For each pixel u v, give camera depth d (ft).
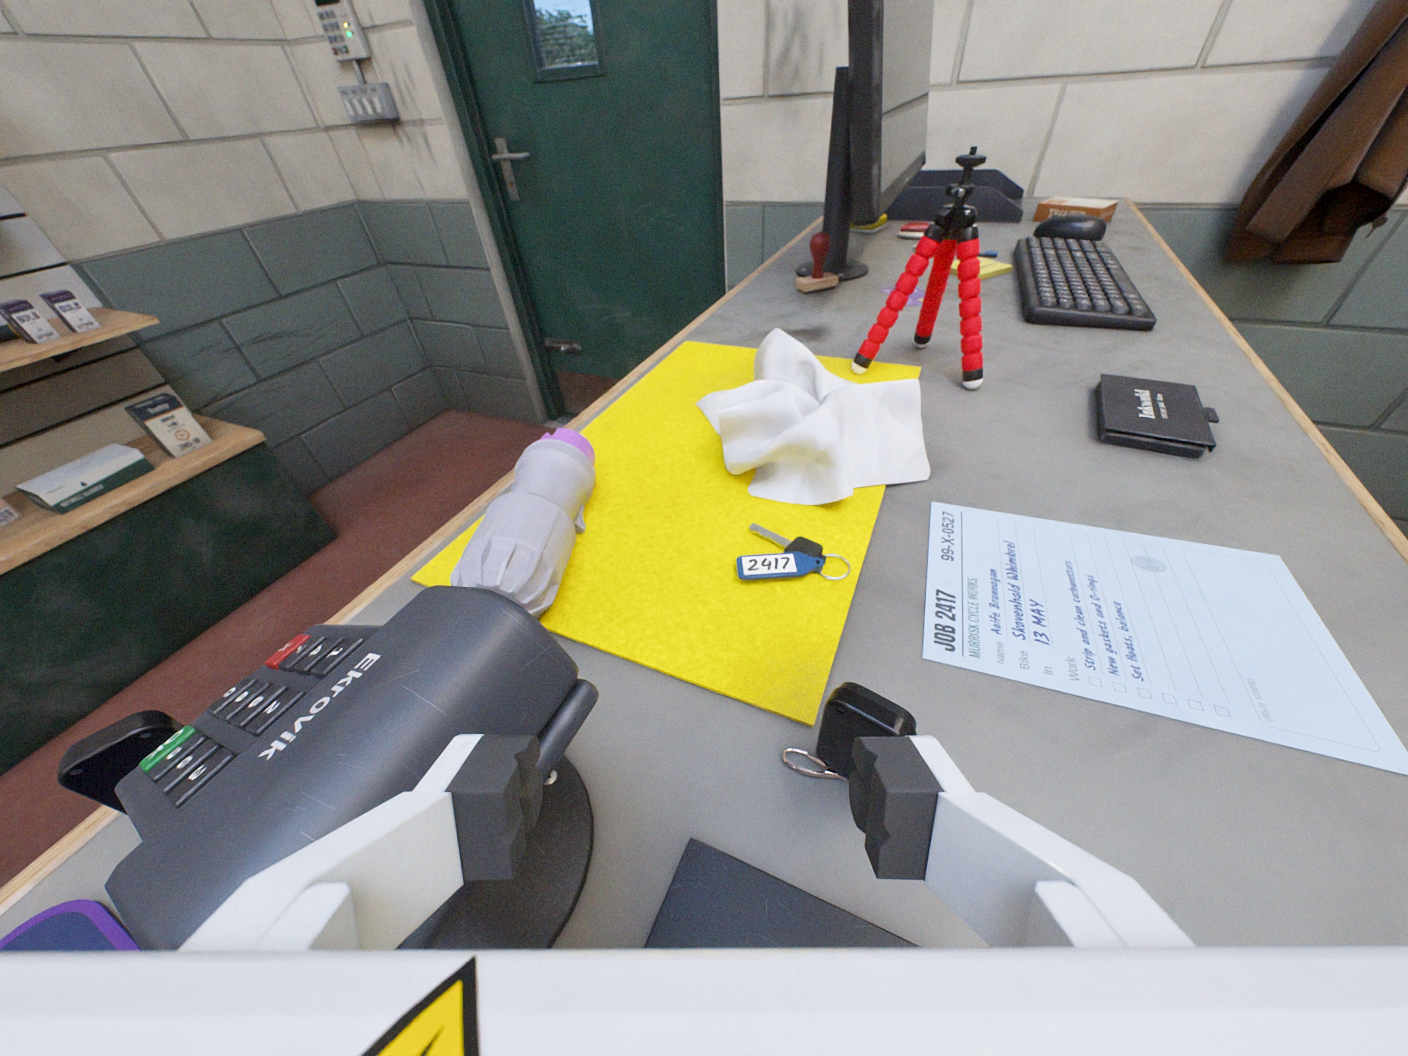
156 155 4.908
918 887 0.668
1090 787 0.746
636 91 4.871
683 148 5.017
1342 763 0.749
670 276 5.916
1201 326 1.934
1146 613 0.965
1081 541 1.117
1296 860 0.664
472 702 0.370
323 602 5.359
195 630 5.072
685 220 5.446
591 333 6.891
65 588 4.193
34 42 4.154
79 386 4.762
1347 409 3.966
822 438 1.168
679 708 0.880
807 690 0.879
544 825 0.730
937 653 0.927
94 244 4.687
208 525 4.968
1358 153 2.811
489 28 5.041
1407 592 0.968
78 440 4.835
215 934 0.182
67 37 4.299
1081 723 0.818
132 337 5.046
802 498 1.260
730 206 4.851
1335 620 0.932
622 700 0.899
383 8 4.978
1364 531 1.093
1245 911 0.629
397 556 5.837
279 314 6.110
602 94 5.005
